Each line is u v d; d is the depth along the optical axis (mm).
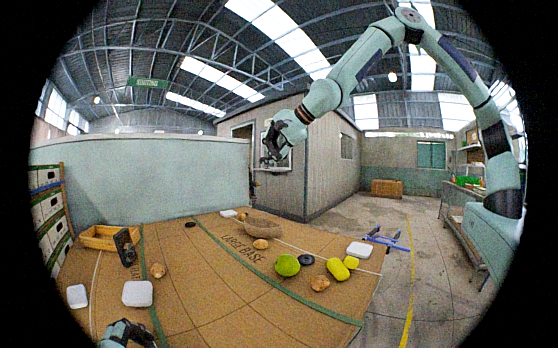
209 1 1939
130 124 7149
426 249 1284
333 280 350
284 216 3063
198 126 11394
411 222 2247
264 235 617
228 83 6486
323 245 557
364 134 5692
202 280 331
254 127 3544
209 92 7328
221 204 1067
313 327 202
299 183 2791
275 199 3217
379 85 4722
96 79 2115
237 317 227
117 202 528
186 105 8938
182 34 2973
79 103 2213
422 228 1891
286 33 3297
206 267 394
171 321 165
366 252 447
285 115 409
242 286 333
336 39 3237
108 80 2805
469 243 683
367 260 417
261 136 3400
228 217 862
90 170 386
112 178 506
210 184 997
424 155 4089
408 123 4371
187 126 10674
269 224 650
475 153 1157
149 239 475
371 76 4345
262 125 3368
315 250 524
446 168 3375
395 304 701
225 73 5600
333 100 319
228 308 250
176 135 785
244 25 3088
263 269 416
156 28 2072
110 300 113
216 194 1035
